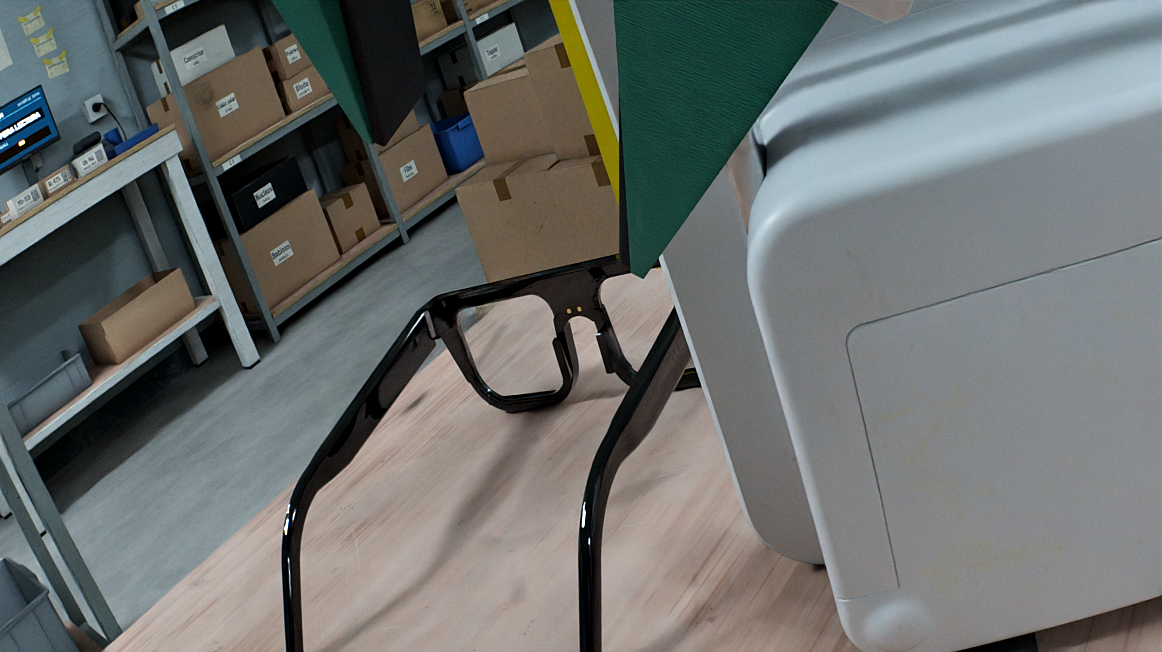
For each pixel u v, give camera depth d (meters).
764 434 0.244
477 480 0.389
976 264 0.160
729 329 0.231
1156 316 0.157
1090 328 0.162
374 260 4.419
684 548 0.299
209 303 3.657
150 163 3.417
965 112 0.161
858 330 0.171
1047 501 0.181
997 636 0.201
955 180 0.154
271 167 4.097
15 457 1.713
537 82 2.442
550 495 0.358
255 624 0.355
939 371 0.172
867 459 0.184
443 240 4.225
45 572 2.107
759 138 0.183
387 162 4.473
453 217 4.511
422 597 0.331
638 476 0.345
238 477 2.828
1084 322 0.161
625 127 0.100
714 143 0.094
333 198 4.357
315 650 0.325
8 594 2.032
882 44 0.189
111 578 2.546
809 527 0.256
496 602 0.312
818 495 0.191
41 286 3.615
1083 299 0.159
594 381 0.425
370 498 0.412
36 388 3.182
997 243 0.158
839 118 0.179
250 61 3.927
